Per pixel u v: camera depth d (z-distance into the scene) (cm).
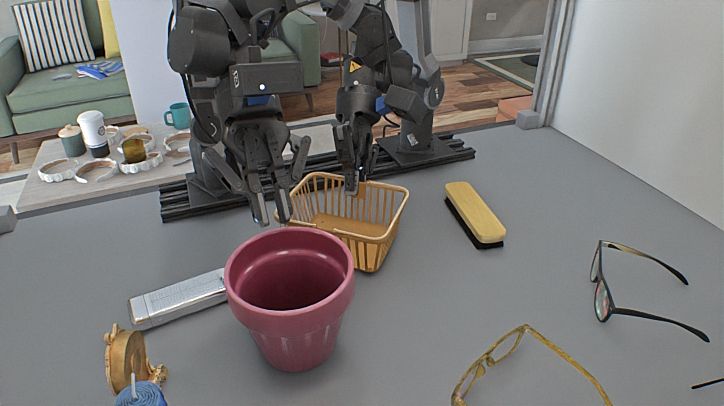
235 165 80.6
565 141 105.0
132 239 74.5
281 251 56.9
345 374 53.3
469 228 74.8
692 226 77.1
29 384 50.7
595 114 98.2
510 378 52.6
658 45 80.2
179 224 78.0
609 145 96.5
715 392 49.5
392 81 72.7
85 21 287.6
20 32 263.8
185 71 50.0
